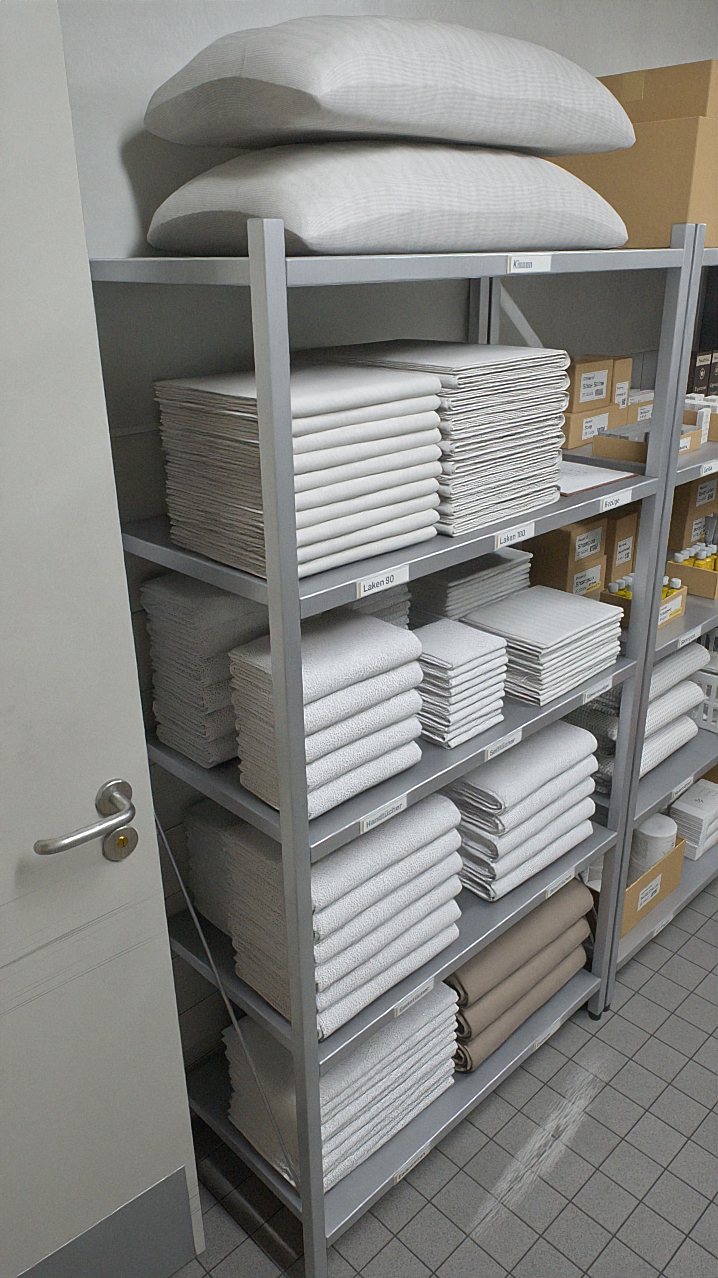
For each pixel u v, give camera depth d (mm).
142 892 1416
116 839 1344
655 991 2378
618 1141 1982
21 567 1144
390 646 1393
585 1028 2269
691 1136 1992
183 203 1270
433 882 1620
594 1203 1855
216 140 1277
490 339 1987
